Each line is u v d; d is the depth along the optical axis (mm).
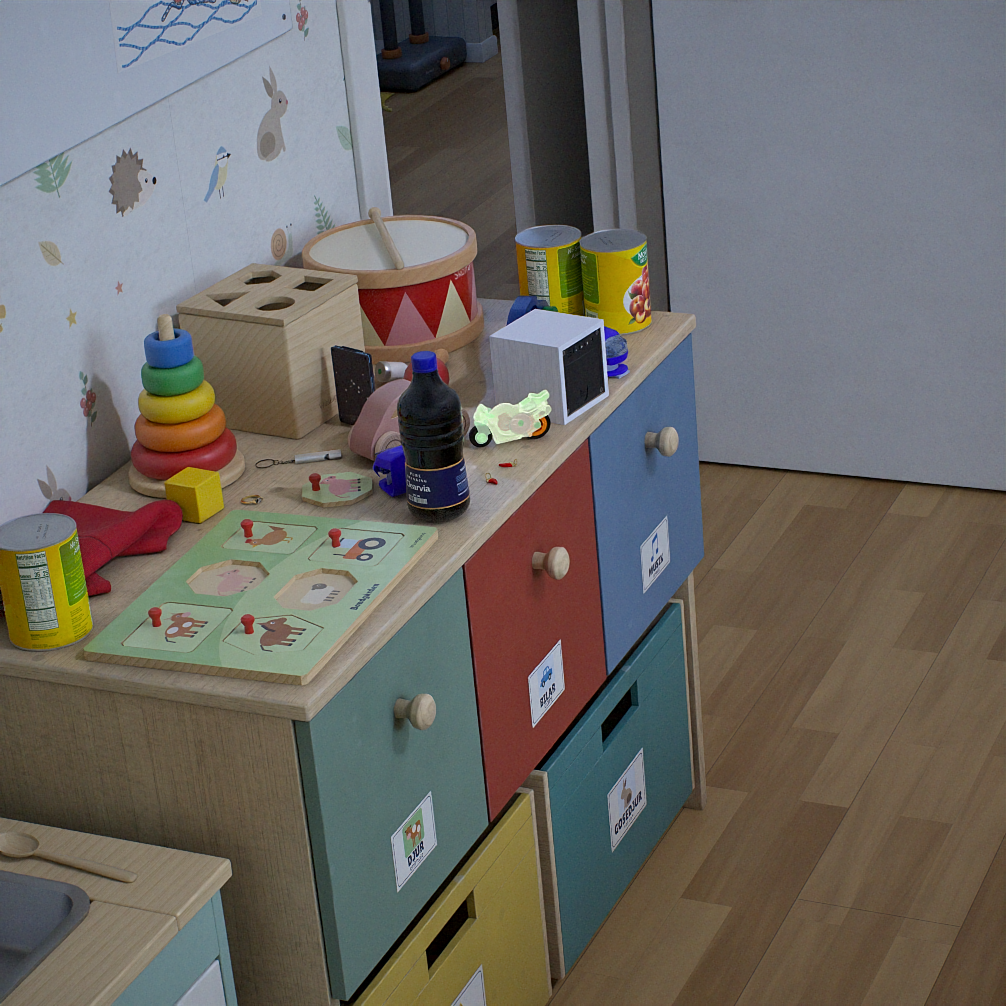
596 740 2796
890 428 3945
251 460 2602
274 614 2252
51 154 2456
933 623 3549
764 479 4045
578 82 4317
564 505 2593
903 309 3852
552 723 2623
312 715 2123
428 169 5762
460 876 2502
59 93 2458
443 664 2362
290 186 2916
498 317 2928
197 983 2161
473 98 6285
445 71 6490
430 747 2354
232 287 2689
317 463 2580
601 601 2721
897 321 3865
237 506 2499
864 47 3704
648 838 2983
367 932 2270
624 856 2914
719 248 3938
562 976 2774
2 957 2162
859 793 3155
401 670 2280
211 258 2772
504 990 2626
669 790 3034
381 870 2284
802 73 3761
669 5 3804
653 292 4083
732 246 3928
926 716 3315
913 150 3739
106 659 2213
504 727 2508
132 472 2566
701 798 3142
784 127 3809
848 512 3905
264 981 2275
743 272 3938
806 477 4038
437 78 6491
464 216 5423
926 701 3351
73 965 2038
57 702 2237
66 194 2507
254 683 2156
